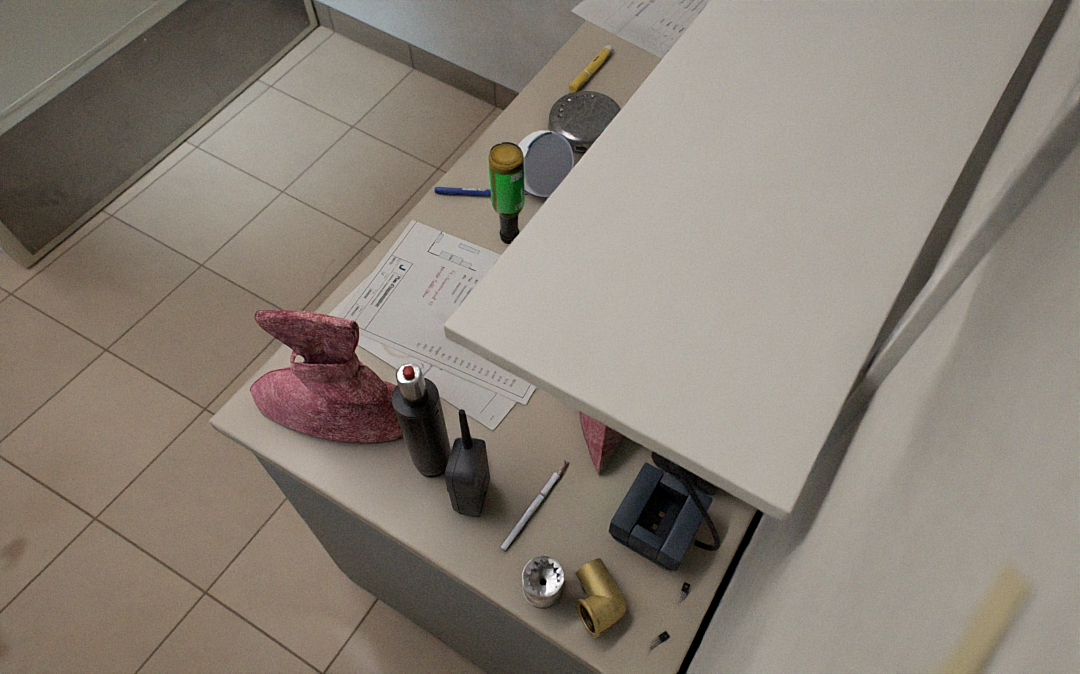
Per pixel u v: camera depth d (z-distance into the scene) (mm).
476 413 1055
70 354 1948
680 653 906
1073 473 173
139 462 1807
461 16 2222
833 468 559
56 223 2075
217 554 1701
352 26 2504
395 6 2339
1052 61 646
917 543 257
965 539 215
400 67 2498
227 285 2059
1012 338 280
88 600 1654
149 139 2202
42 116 1921
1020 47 718
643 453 1031
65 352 1951
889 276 589
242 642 1612
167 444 1830
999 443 230
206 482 1783
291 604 1649
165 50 2126
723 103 682
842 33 729
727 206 623
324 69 2486
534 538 971
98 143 2075
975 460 244
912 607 228
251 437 1037
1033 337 256
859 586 302
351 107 2404
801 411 530
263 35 2394
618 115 674
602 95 1337
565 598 935
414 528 976
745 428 523
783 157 650
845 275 589
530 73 2239
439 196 1256
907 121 672
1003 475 213
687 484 875
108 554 1702
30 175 1960
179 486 1778
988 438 243
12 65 1817
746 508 995
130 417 1864
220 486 1778
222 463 1806
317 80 2460
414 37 2393
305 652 1602
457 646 1511
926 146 657
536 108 1361
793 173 641
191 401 1886
